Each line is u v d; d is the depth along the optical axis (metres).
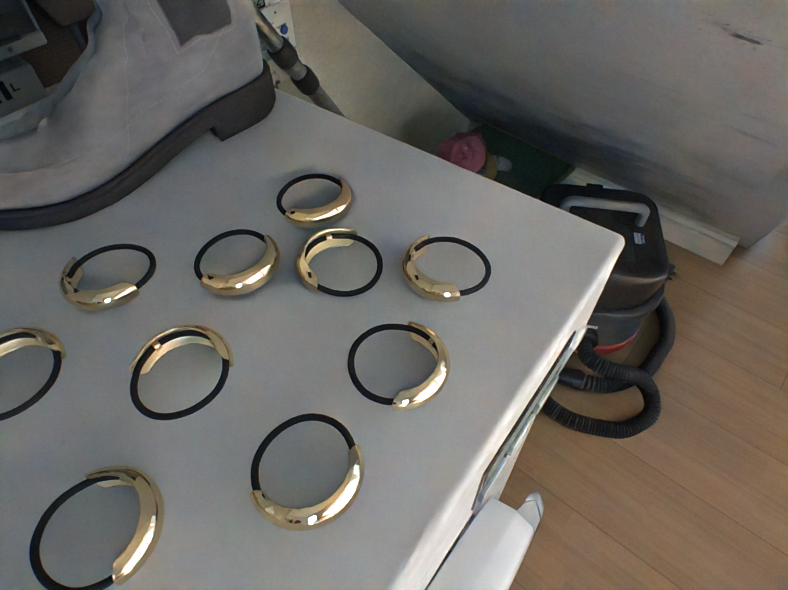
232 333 0.330
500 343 0.323
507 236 0.383
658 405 1.165
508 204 0.406
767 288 1.451
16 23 0.623
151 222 0.396
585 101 0.915
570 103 0.974
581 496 1.096
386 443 0.283
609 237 0.382
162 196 0.416
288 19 0.946
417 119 1.553
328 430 0.288
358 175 0.430
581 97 0.903
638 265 1.089
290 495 0.266
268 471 0.274
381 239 0.382
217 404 0.299
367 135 0.466
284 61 0.911
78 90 0.382
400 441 0.283
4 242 0.384
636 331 1.251
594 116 0.979
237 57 0.434
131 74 0.382
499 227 0.389
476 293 0.349
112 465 0.276
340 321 0.335
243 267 0.366
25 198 0.374
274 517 0.245
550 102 1.039
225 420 0.292
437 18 0.874
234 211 0.404
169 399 0.301
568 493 1.101
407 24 1.004
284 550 0.249
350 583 0.240
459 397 0.300
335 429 0.288
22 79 0.671
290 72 0.945
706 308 1.409
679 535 1.046
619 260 1.095
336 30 1.134
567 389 1.257
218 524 0.257
